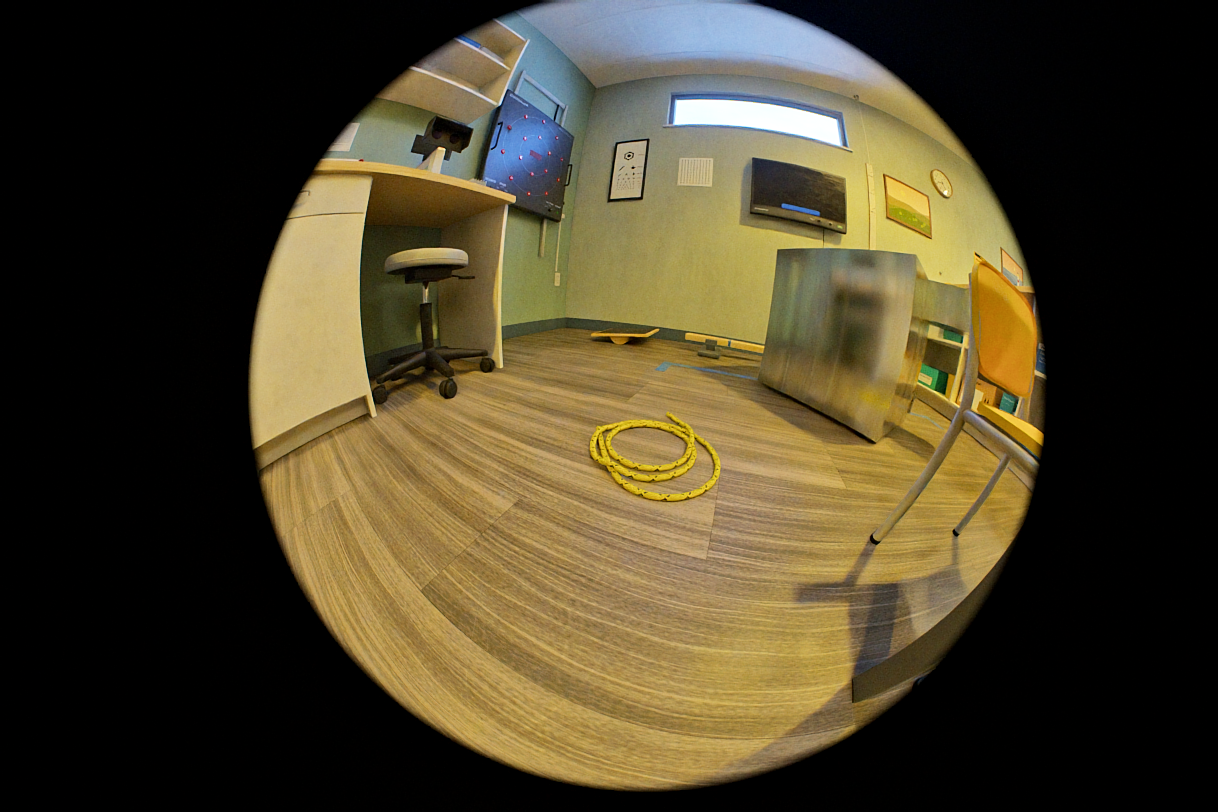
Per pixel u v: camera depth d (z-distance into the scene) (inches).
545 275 76.22
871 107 29.83
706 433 26.89
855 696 2.93
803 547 12.80
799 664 5.86
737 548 13.22
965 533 8.72
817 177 50.11
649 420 27.61
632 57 40.04
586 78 50.44
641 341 76.67
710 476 20.01
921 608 5.59
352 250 12.35
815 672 5.18
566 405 30.17
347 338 14.80
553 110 48.38
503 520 13.29
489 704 3.45
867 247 53.98
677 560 12.43
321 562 4.12
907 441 26.56
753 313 73.03
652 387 39.02
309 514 5.85
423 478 14.48
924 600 5.96
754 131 52.39
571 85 47.34
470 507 13.50
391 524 9.74
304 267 7.16
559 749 2.43
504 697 4.03
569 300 90.25
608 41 30.95
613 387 37.48
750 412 33.21
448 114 22.35
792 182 53.58
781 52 25.04
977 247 30.98
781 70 33.88
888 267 20.89
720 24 19.71
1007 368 4.92
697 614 9.26
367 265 24.59
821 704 3.45
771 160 52.95
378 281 28.01
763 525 14.94
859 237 53.98
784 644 7.09
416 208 23.80
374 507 10.13
